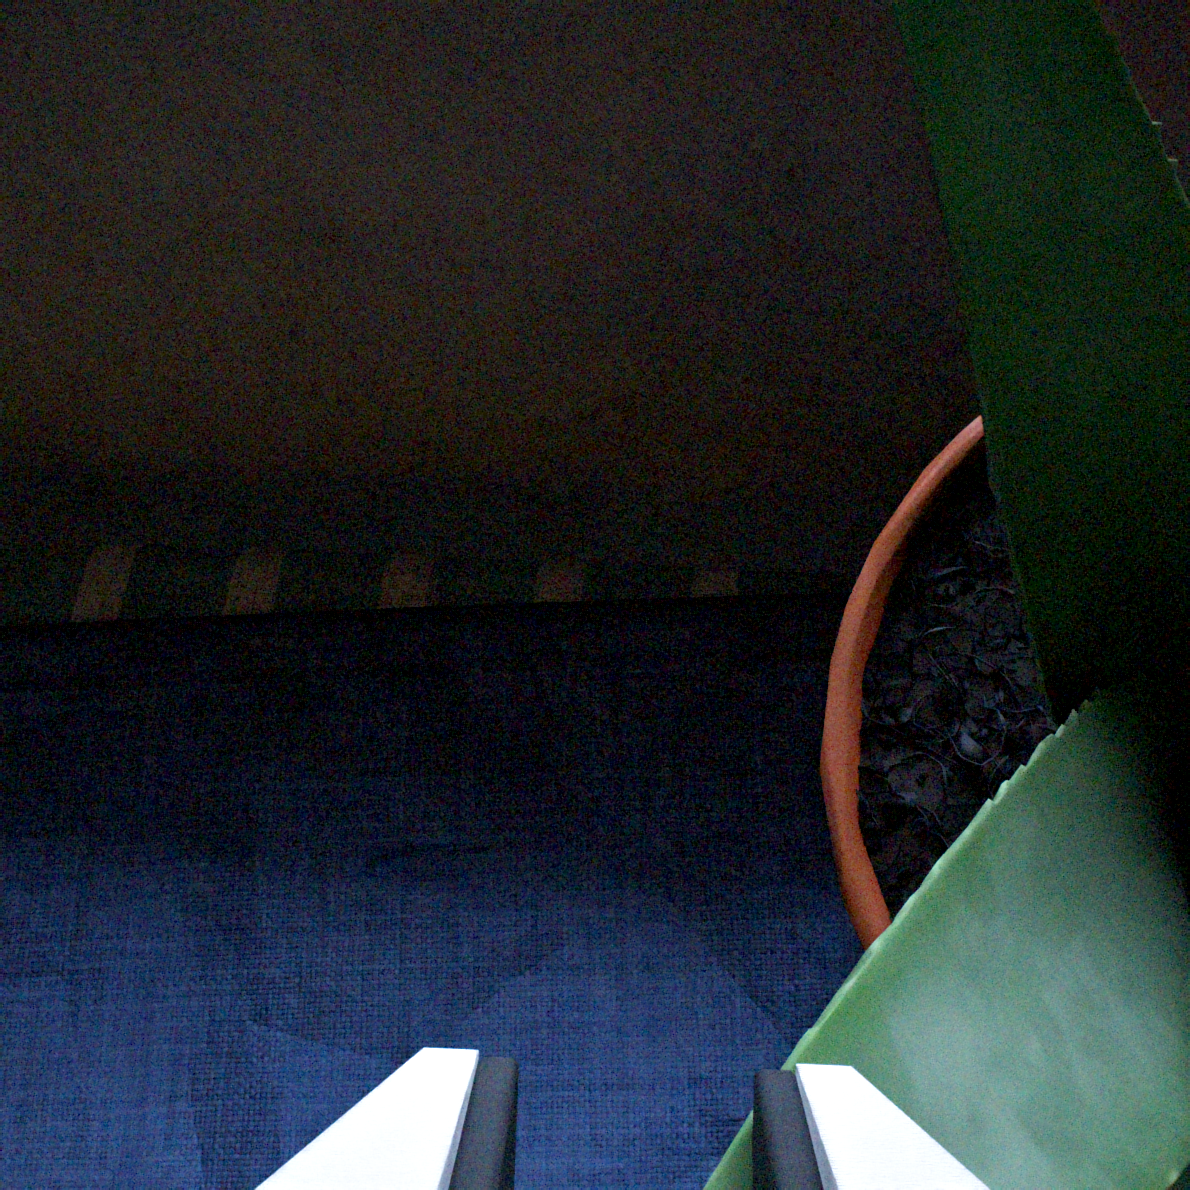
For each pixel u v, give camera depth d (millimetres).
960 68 127
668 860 455
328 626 488
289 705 479
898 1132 92
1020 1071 139
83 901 459
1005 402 163
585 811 462
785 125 426
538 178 447
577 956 446
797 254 462
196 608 497
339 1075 437
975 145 135
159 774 473
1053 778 182
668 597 491
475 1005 442
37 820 469
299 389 526
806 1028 435
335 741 474
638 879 453
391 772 470
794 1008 437
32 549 516
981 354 154
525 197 453
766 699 472
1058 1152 135
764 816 459
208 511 583
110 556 508
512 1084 100
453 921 451
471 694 478
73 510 589
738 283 473
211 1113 434
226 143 446
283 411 535
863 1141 90
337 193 457
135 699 483
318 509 576
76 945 454
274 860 461
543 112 429
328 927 453
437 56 418
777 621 481
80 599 500
